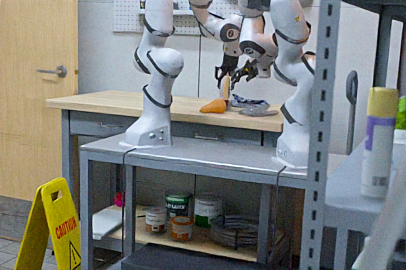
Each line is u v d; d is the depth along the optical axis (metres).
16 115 3.199
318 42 1.027
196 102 2.917
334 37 1.015
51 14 2.995
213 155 2.149
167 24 2.193
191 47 3.110
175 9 3.024
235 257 2.620
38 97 3.118
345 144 2.865
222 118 2.444
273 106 2.879
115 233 2.865
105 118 2.746
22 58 3.117
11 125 3.225
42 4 3.007
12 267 3.008
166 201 3.049
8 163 3.281
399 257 1.957
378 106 1.091
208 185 3.206
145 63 2.232
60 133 3.099
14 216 3.327
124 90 3.321
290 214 2.933
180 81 3.170
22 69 3.130
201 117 2.483
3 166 3.299
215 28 2.539
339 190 1.174
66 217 2.443
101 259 3.155
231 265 2.340
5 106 3.220
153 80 2.210
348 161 1.451
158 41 2.249
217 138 2.492
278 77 2.091
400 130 1.556
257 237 2.708
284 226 2.957
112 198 3.355
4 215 3.357
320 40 1.025
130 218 2.624
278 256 2.782
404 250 2.023
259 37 2.298
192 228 2.981
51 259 3.128
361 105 2.803
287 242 2.924
